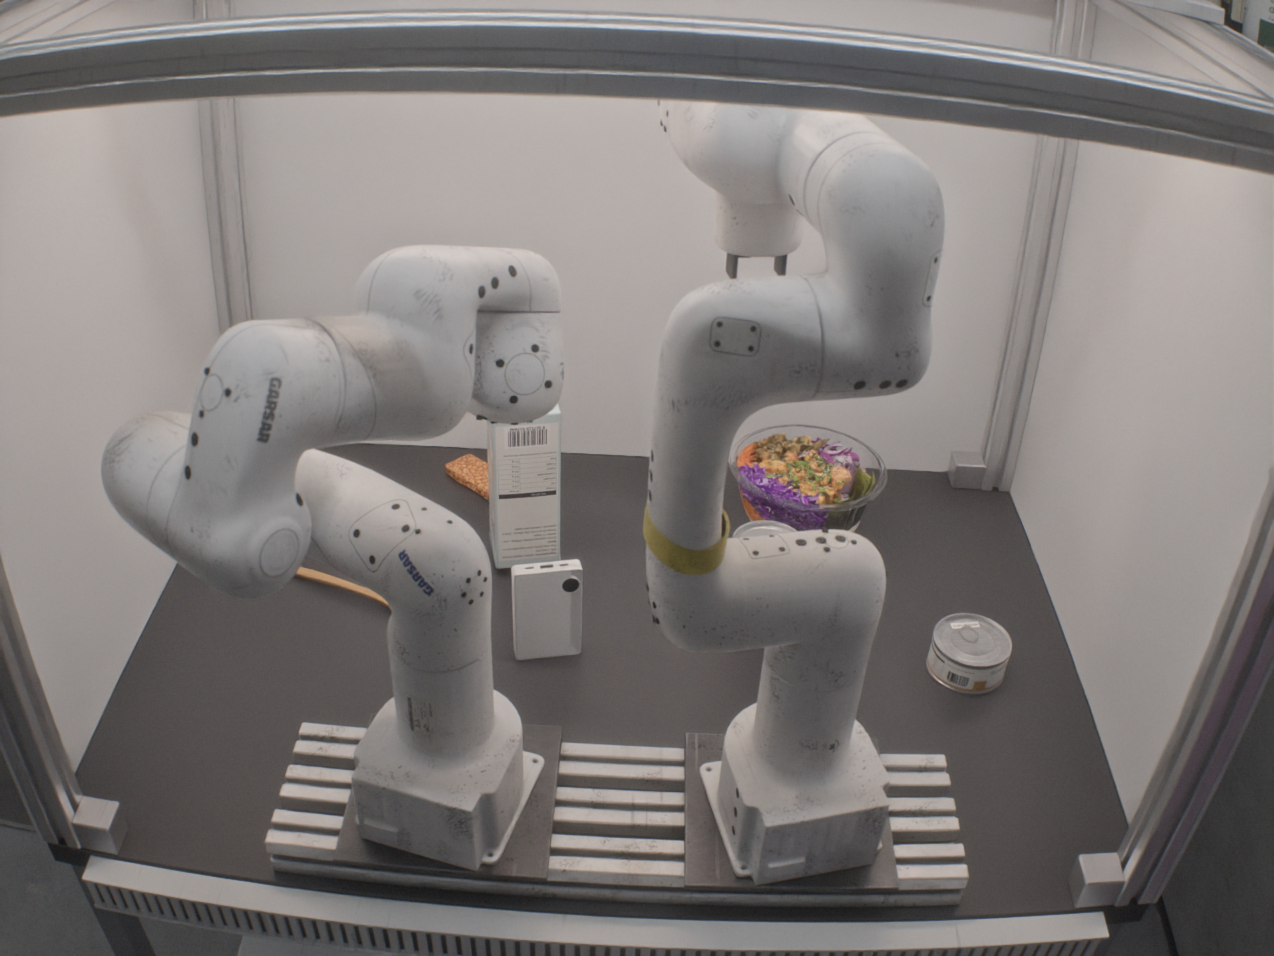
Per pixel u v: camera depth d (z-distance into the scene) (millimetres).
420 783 919
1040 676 1229
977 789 1092
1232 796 1635
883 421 1526
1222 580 901
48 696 991
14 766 909
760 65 601
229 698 1153
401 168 1361
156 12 1111
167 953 1726
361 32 586
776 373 723
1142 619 1068
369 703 1162
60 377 1002
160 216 1209
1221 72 812
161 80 598
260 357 646
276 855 971
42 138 908
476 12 606
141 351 1193
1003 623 1304
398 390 723
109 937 1061
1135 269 1114
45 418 977
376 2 1251
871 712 1181
